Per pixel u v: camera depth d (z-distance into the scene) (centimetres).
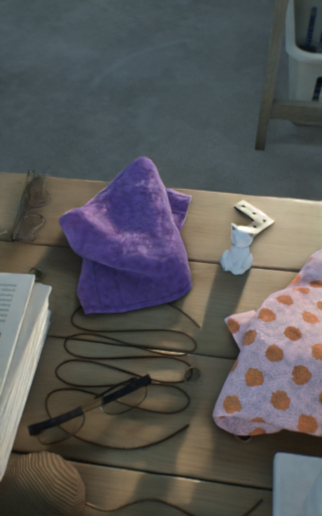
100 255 73.1
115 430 60.4
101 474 57.2
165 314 70.6
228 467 57.6
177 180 208.9
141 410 61.9
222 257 75.8
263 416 57.5
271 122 233.3
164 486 56.4
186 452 58.7
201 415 61.5
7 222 81.9
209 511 54.7
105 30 288.4
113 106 241.9
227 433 60.1
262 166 214.1
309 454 58.5
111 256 72.7
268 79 198.6
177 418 61.2
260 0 310.9
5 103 244.0
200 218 82.2
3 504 49.3
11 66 264.9
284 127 230.9
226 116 236.4
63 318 70.3
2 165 215.4
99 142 224.8
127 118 235.9
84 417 58.6
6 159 217.9
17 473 50.5
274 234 79.9
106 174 211.5
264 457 58.3
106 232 74.8
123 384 63.8
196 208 83.6
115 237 74.9
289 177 209.7
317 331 62.5
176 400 62.7
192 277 74.6
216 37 282.7
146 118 235.8
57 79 256.9
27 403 62.5
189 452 58.7
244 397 58.2
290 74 238.8
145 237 75.2
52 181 87.9
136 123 233.4
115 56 270.6
